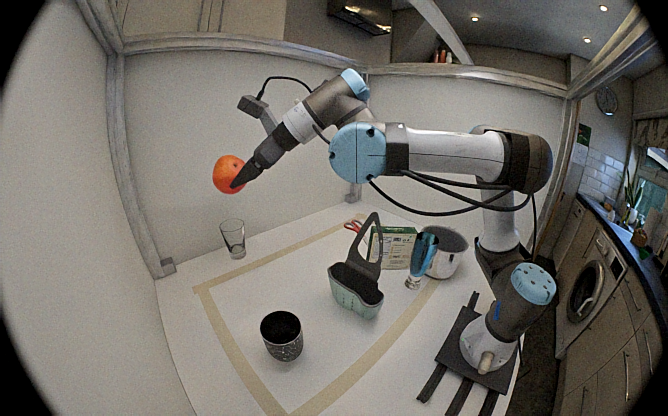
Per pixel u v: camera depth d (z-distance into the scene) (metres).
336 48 1.410
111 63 0.200
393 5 1.519
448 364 0.294
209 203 0.554
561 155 0.386
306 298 0.482
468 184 0.190
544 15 0.705
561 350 0.655
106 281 0.152
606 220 0.714
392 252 0.569
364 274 0.441
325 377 0.302
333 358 0.341
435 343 0.366
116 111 0.258
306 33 1.187
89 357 0.052
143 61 0.279
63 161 0.088
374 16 1.283
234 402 0.225
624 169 0.796
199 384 0.235
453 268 0.531
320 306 0.463
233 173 0.337
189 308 0.389
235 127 0.540
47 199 0.057
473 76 0.515
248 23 0.678
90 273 0.117
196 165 0.491
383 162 0.199
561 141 0.375
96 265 0.138
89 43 0.090
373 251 0.565
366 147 0.196
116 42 0.159
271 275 0.542
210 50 0.394
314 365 0.323
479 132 0.277
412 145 0.207
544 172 0.169
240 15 0.633
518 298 0.230
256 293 0.476
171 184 0.451
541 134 0.441
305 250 0.660
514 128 0.503
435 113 0.685
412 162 0.215
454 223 0.746
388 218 0.898
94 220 0.164
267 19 0.726
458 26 1.631
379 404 0.252
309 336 0.384
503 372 0.246
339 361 0.335
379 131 0.204
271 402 0.242
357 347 0.366
